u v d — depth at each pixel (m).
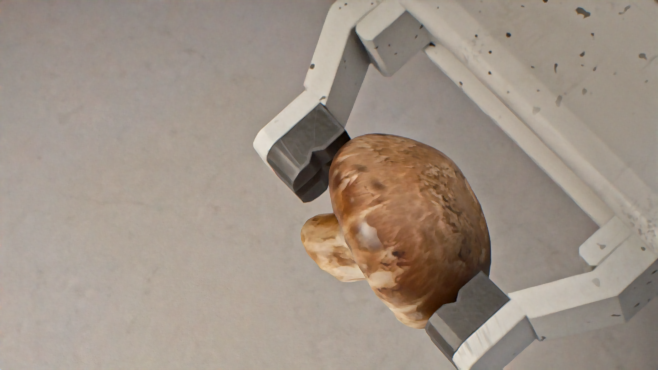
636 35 0.403
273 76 0.631
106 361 0.558
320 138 0.429
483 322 0.406
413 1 0.422
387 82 0.634
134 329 0.566
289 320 0.573
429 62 0.642
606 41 0.405
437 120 0.626
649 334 0.583
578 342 0.578
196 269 0.581
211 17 0.644
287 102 0.624
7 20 0.635
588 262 0.401
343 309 0.577
